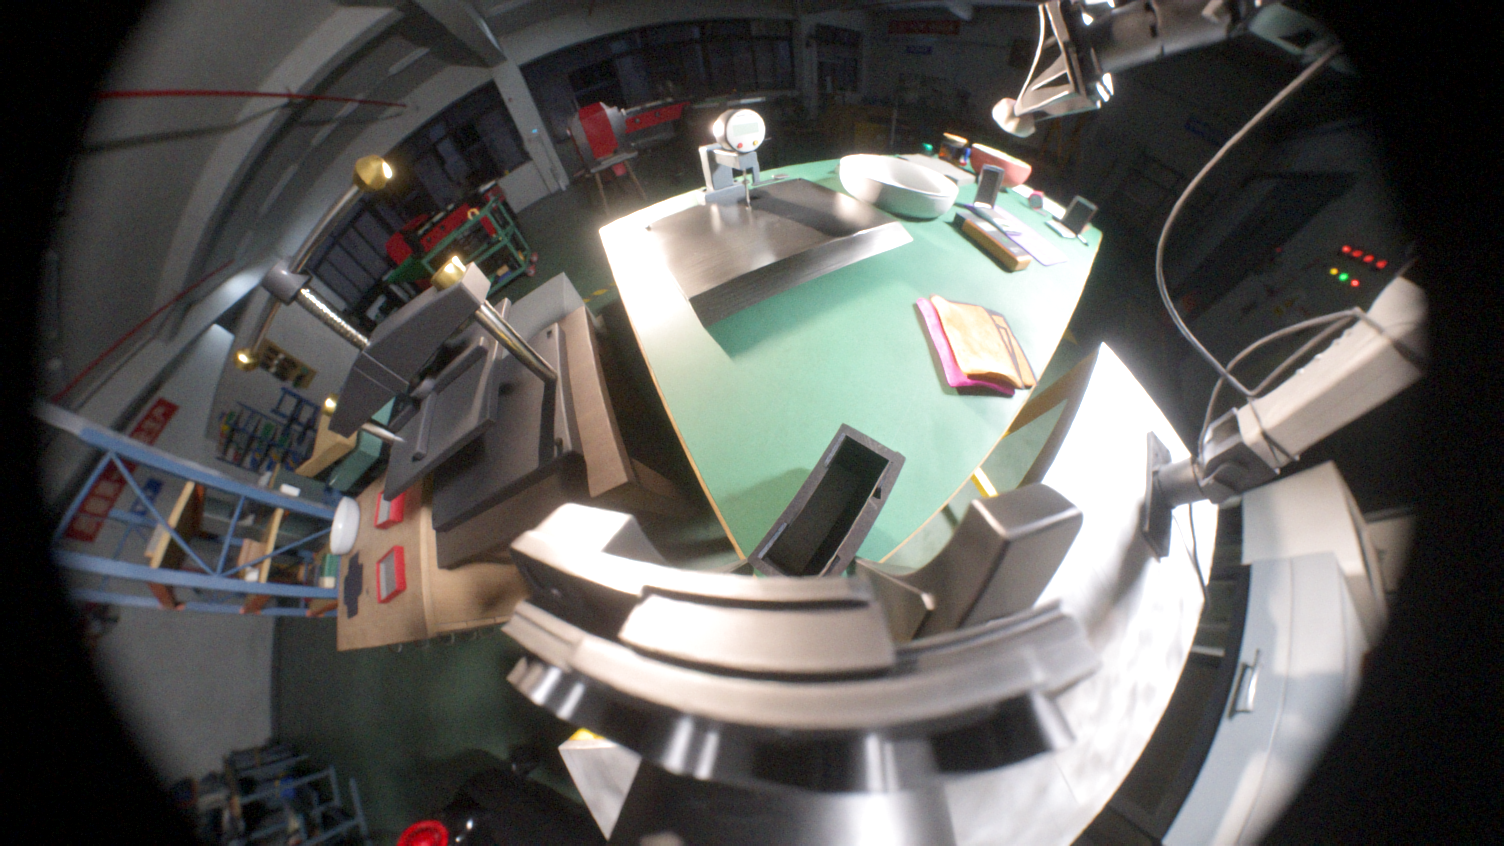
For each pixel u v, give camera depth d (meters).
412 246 2.378
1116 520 0.105
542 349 0.492
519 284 2.210
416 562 0.327
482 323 0.285
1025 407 0.416
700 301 0.283
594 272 1.941
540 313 0.897
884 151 2.872
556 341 0.496
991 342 0.202
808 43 3.374
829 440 0.200
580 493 0.363
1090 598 0.082
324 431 0.433
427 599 0.287
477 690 0.477
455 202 2.496
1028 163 1.173
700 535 0.890
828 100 5.000
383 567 0.303
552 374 0.429
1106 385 0.184
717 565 0.825
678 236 0.367
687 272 0.310
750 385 0.236
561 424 0.386
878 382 0.218
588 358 0.507
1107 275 1.234
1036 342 0.206
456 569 0.422
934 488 0.164
